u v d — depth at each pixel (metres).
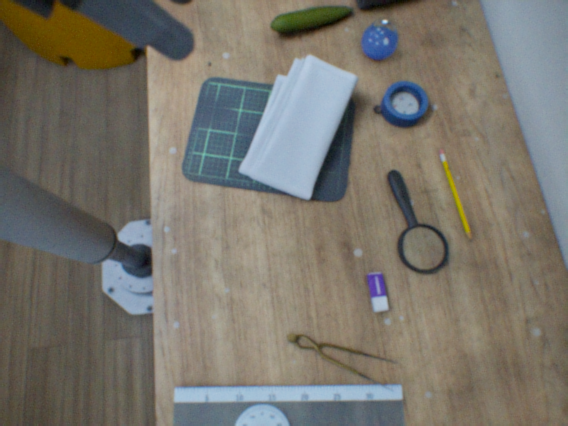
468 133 0.669
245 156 0.650
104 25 0.234
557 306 0.587
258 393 0.547
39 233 0.666
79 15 1.350
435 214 0.627
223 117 0.671
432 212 0.628
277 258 0.605
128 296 1.322
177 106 0.681
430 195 0.636
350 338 0.572
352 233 0.617
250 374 0.557
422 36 0.726
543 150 0.631
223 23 0.732
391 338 0.572
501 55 0.709
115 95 1.599
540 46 0.613
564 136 0.585
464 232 0.619
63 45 1.488
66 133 1.548
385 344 0.570
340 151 0.654
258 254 0.607
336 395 0.547
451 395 0.551
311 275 0.598
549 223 0.624
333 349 0.567
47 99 1.592
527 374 0.559
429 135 0.667
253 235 0.615
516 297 0.590
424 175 0.646
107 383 1.287
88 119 1.567
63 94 1.599
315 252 0.608
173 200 0.631
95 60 1.576
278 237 0.615
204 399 0.544
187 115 0.676
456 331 0.575
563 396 0.551
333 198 0.630
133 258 1.135
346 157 0.651
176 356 0.563
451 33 0.728
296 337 0.562
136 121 1.566
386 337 0.572
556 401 0.549
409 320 0.580
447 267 0.603
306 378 0.556
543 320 0.581
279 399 0.545
